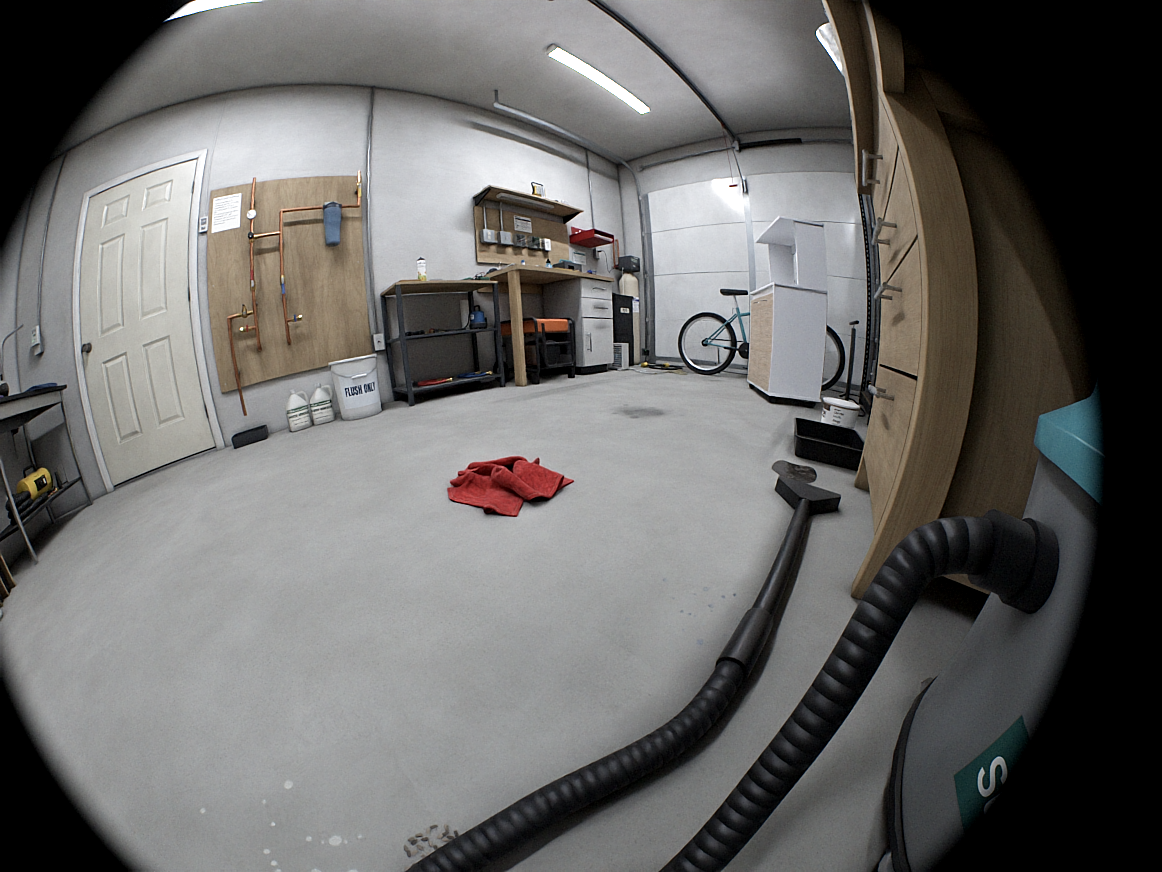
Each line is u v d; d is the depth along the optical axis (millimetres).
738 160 2010
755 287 2487
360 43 739
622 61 1183
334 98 1138
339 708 290
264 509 779
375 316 2015
